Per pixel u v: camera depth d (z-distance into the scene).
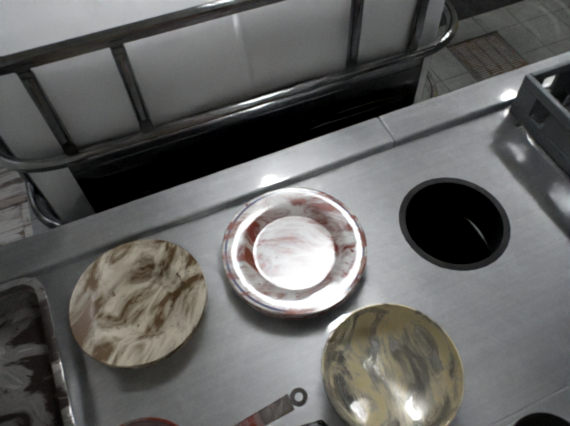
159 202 0.957
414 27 1.016
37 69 0.832
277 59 0.966
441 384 0.766
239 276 0.844
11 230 1.991
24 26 0.836
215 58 0.917
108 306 0.836
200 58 0.907
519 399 0.765
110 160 0.955
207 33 0.891
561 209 0.949
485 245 1.197
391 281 0.877
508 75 1.123
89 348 0.775
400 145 1.043
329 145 1.024
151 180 1.038
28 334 0.835
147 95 0.916
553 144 0.999
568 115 0.943
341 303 0.833
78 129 0.914
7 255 0.901
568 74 1.051
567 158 0.978
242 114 0.994
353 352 0.803
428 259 0.898
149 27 0.773
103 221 0.936
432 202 1.041
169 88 0.922
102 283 0.842
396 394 0.772
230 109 0.982
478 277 0.877
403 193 0.977
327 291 0.826
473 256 1.246
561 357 0.798
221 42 0.905
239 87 0.983
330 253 0.883
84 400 0.779
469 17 2.646
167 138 0.967
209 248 0.921
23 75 0.774
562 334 0.819
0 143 1.018
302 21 0.935
